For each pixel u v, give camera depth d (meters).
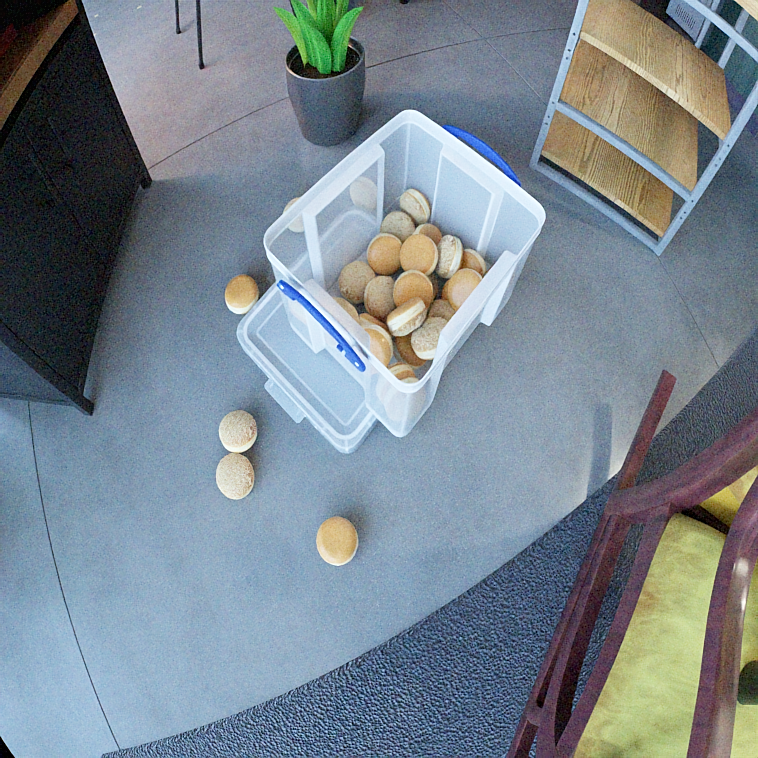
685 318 1.181
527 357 1.115
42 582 0.857
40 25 0.596
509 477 1.017
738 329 1.184
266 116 1.369
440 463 1.023
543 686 0.792
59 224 0.816
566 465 1.029
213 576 0.917
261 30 1.564
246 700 0.827
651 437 0.923
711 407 1.076
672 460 1.024
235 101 1.399
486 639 0.886
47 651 0.793
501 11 1.675
